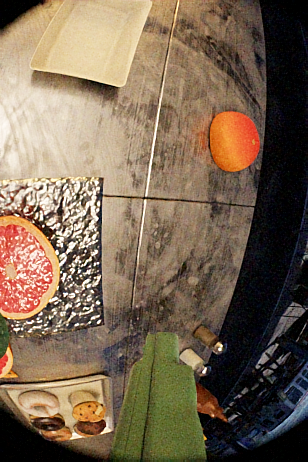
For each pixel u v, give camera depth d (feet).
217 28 1.011
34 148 0.735
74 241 0.921
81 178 0.874
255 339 10.451
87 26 0.658
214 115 1.165
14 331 0.823
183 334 1.501
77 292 0.980
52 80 0.686
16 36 0.508
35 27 0.536
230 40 1.090
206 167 1.220
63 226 0.879
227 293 1.659
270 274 8.805
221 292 1.606
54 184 0.818
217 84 1.123
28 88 0.643
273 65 5.998
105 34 0.717
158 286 1.242
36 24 0.531
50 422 0.893
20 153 0.708
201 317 1.557
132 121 0.927
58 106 0.738
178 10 0.843
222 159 1.179
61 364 1.007
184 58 0.966
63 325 0.971
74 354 1.042
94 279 1.014
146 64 0.875
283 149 7.166
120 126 0.905
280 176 7.371
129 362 1.287
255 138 1.132
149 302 1.237
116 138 0.910
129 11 0.697
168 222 1.169
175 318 1.398
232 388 12.034
